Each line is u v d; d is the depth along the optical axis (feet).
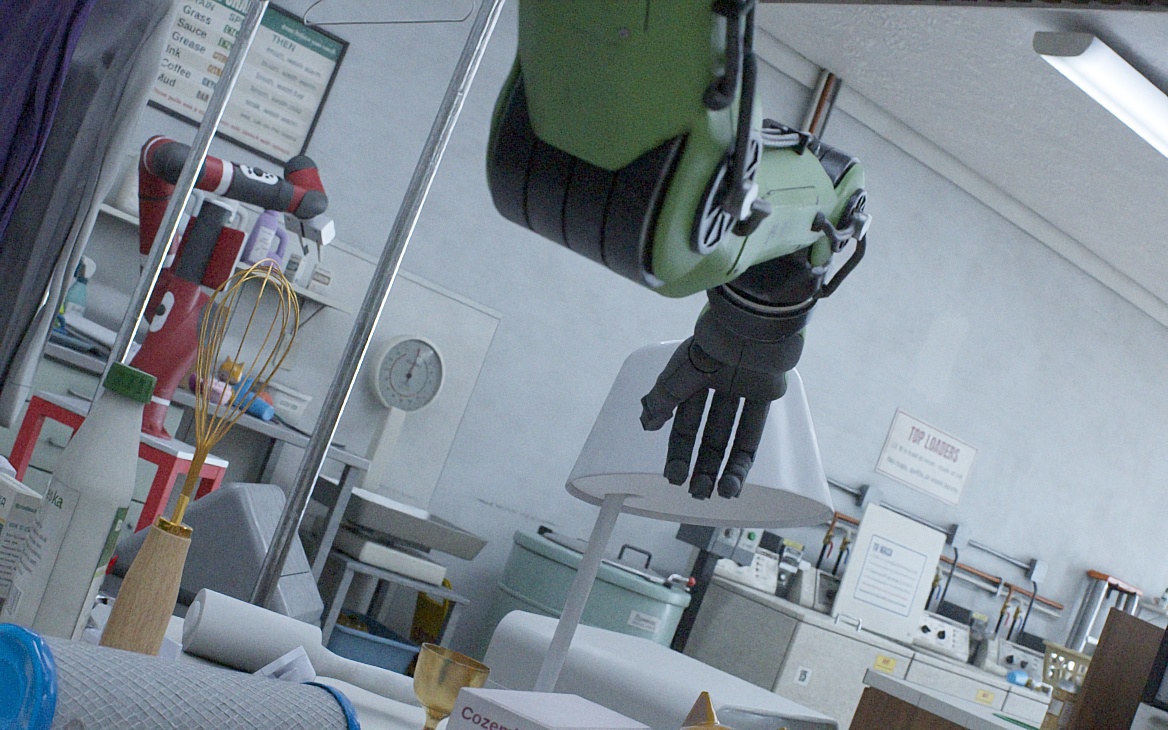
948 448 25.278
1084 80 17.513
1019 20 17.725
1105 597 28.355
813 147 2.884
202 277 13.989
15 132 6.935
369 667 4.456
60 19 6.954
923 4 16.939
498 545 20.852
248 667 4.303
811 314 3.184
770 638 20.321
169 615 3.636
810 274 3.078
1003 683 22.505
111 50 7.346
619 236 2.079
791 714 8.334
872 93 22.717
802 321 3.170
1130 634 10.020
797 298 3.110
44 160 7.562
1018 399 26.059
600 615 18.760
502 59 19.690
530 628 8.132
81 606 3.350
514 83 2.097
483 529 20.683
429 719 3.813
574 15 1.874
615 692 7.791
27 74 6.958
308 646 4.338
